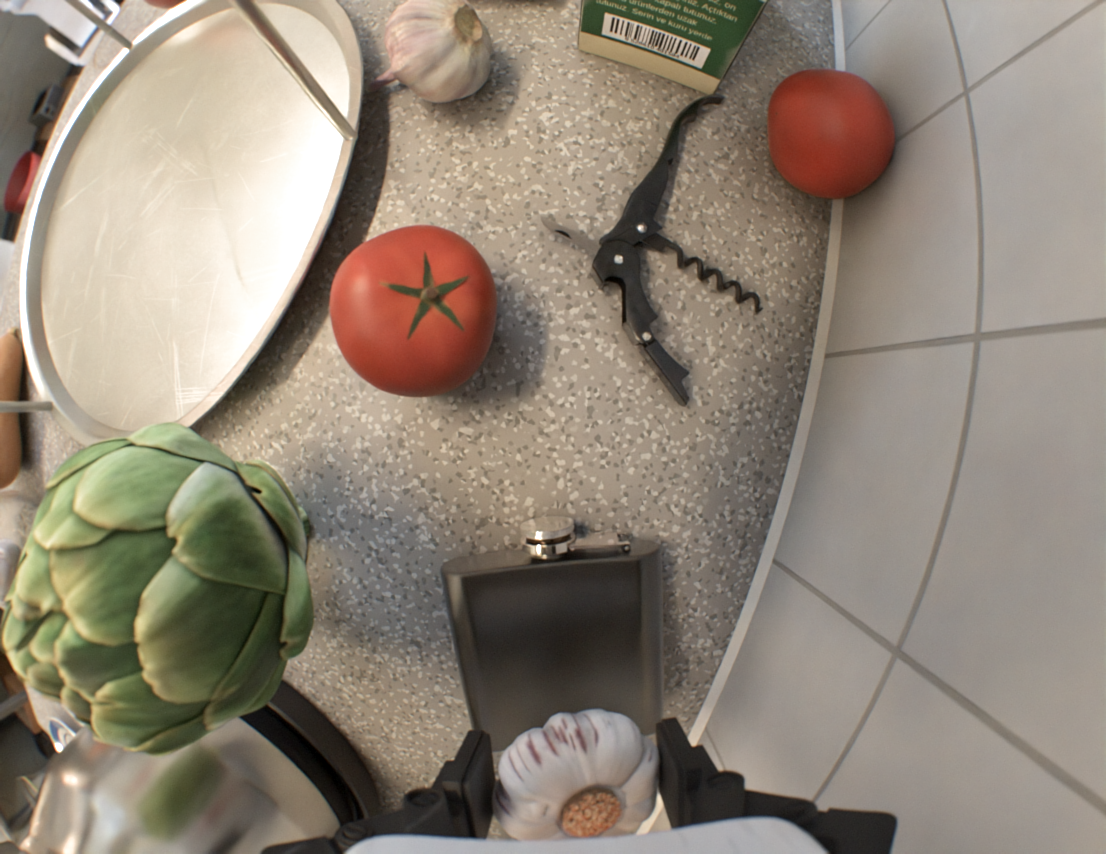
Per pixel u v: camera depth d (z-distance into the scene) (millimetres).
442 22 148
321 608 200
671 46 171
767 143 199
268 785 141
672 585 204
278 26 184
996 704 62
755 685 176
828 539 162
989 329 98
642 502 203
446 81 163
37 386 170
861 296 173
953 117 110
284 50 107
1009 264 90
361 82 172
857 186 162
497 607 177
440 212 196
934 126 122
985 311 100
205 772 122
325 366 197
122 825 71
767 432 203
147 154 184
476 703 177
